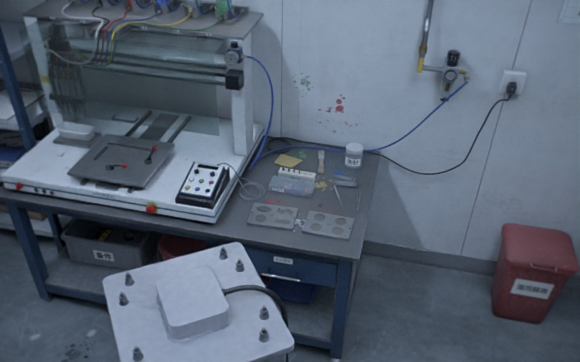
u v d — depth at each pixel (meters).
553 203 2.511
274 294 1.565
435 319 2.600
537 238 2.447
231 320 1.494
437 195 2.631
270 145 2.580
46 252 2.916
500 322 2.594
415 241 2.825
